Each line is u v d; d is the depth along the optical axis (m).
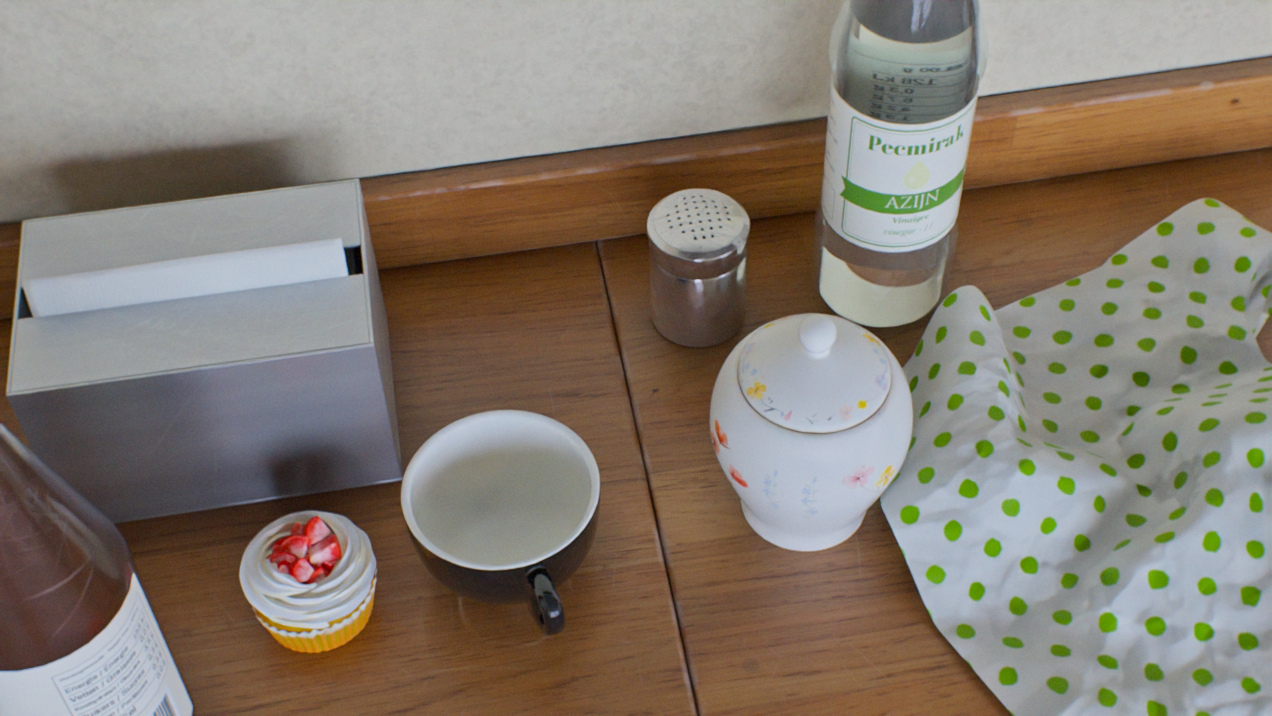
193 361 0.834
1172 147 1.060
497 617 0.863
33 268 0.878
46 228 0.897
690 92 0.986
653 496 0.912
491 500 0.898
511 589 0.825
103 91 0.919
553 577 0.830
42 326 0.851
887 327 0.986
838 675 0.837
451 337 0.989
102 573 0.700
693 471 0.921
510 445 0.888
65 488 0.688
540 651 0.849
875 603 0.863
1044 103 1.019
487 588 0.824
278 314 0.853
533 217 1.012
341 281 0.867
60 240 0.891
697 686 0.835
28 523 0.662
